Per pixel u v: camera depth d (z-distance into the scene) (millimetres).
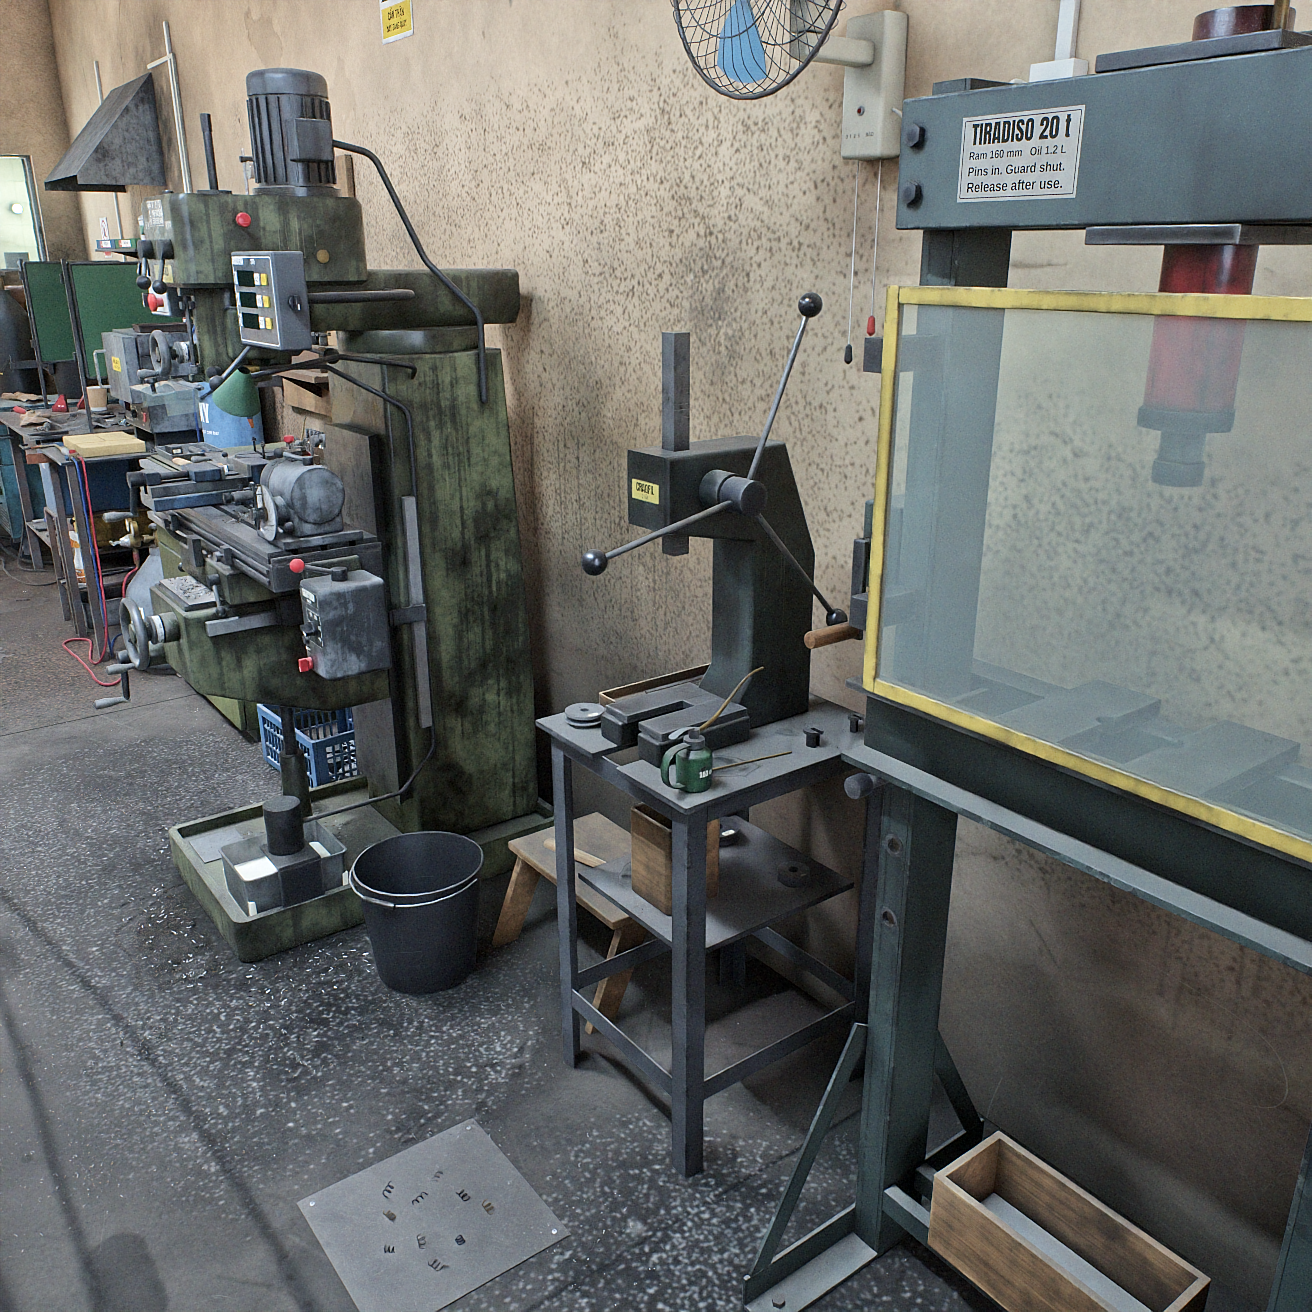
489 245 2948
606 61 2415
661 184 2354
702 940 1868
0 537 6544
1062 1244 1666
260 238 2363
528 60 2642
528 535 3091
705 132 2217
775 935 2398
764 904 2052
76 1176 2016
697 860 1811
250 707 3752
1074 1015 1933
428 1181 2002
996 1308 1760
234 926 2596
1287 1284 1264
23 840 3174
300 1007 2469
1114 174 1114
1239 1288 1780
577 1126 2131
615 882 2125
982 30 1696
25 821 3280
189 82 4530
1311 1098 1622
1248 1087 1698
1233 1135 1735
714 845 2030
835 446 2110
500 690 2980
